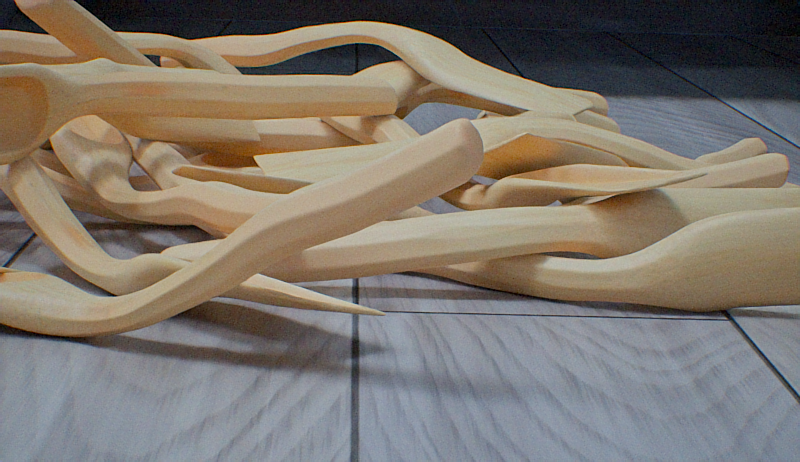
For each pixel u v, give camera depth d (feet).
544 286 1.442
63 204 1.503
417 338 1.319
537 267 1.439
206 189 1.456
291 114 1.706
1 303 1.276
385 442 1.071
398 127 1.760
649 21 4.261
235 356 1.253
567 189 1.462
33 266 1.518
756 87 3.124
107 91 1.599
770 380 1.235
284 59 2.177
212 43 2.216
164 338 1.295
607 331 1.358
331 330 1.334
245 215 1.391
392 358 1.261
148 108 1.632
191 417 1.108
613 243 1.447
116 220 1.690
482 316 1.393
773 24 4.270
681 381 1.226
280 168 1.631
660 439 1.094
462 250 1.426
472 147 1.089
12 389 1.155
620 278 1.410
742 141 2.033
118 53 1.895
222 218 1.423
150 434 1.071
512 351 1.291
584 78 3.181
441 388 1.190
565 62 3.465
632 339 1.336
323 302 1.226
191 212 1.470
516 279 1.455
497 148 1.572
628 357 1.284
